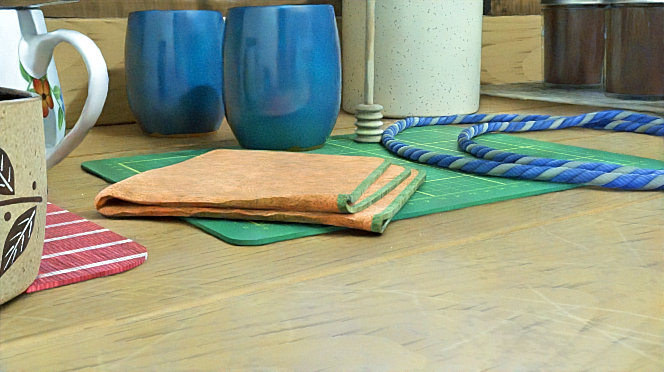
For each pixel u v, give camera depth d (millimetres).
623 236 339
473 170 456
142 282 284
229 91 525
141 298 268
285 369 214
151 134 620
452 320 247
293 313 253
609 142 584
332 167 430
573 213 380
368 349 226
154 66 592
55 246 320
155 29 589
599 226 355
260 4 796
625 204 402
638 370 212
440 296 268
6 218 244
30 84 402
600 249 321
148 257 313
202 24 597
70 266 294
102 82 397
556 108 793
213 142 599
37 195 260
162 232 348
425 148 545
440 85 709
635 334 236
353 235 342
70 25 651
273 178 402
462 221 365
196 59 595
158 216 376
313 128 525
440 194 406
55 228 347
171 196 361
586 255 313
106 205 375
